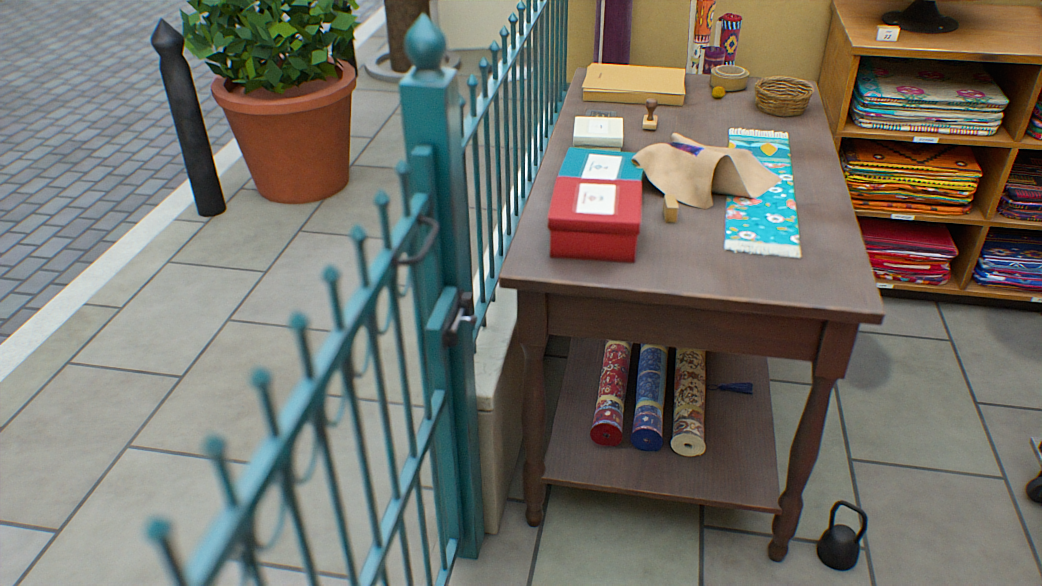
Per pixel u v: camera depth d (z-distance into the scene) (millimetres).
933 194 2596
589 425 2081
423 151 1317
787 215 1749
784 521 1867
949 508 2093
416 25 1264
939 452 2252
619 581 1922
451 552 1838
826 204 1795
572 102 2285
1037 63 2273
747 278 1560
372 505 1241
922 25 2438
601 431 1997
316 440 1006
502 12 4932
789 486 1818
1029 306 2778
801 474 1774
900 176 2577
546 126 2659
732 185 1790
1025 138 2445
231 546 792
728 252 1637
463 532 1893
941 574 1932
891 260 2737
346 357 1071
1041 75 2303
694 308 1594
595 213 1581
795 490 1813
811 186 1865
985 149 2631
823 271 1578
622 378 2134
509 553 1989
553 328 1686
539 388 1781
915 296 2835
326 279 992
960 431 2318
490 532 2029
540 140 2576
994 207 2549
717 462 1974
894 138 2481
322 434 1018
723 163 1768
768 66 2899
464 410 1687
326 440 1026
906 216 2618
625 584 1915
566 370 2258
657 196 1831
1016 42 2344
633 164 1843
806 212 1767
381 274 1154
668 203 1726
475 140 1683
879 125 2498
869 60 2677
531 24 2150
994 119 2418
